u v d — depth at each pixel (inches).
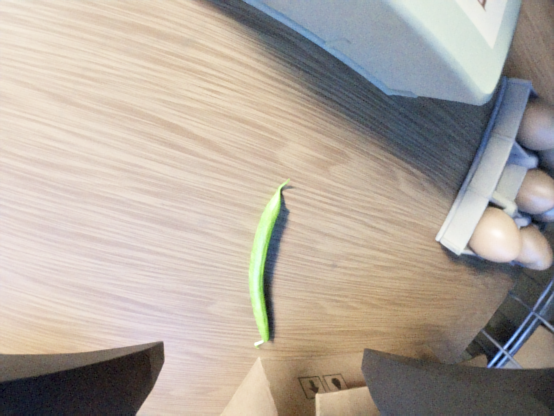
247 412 7.75
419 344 11.10
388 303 8.90
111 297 6.30
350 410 5.44
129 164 5.26
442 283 9.45
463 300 10.68
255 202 6.18
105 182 5.27
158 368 3.75
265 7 4.52
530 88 5.65
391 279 8.39
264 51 5.01
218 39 4.75
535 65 6.72
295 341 8.44
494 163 6.67
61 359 2.27
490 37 2.98
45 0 3.73
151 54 4.60
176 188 5.66
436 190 7.40
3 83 4.07
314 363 8.68
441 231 7.99
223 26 4.68
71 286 5.95
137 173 5.36
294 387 7.47
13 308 5.81
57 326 6.30
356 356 9.52
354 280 7.93
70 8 3.92
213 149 5.53
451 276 9.46
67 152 4.88
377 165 6.55
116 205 5.50
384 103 5.97
